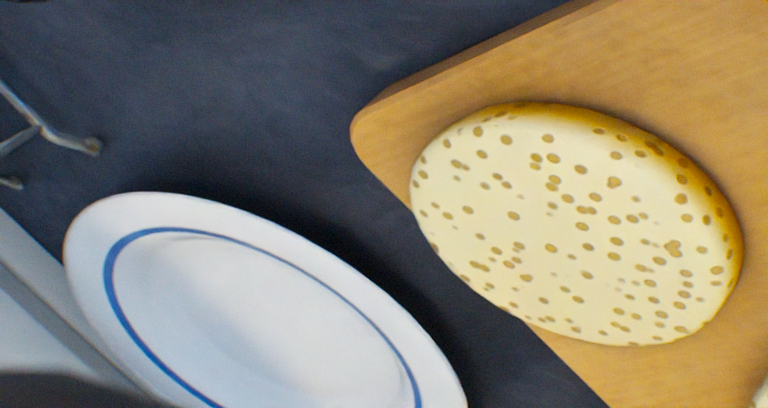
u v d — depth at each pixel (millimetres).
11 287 525
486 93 326
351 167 401
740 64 282
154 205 438
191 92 412
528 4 322
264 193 432
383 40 355
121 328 515
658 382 377
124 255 477
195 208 427
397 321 418
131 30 404
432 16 340
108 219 459
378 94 371
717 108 294
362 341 461
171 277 492
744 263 325
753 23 273
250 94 399
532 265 340
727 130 297
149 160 451
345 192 411
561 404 439
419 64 355
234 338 503
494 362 440
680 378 370
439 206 342
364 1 348
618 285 328
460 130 319
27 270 529
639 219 306
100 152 456
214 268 473
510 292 354
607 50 298
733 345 349
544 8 320
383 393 477
